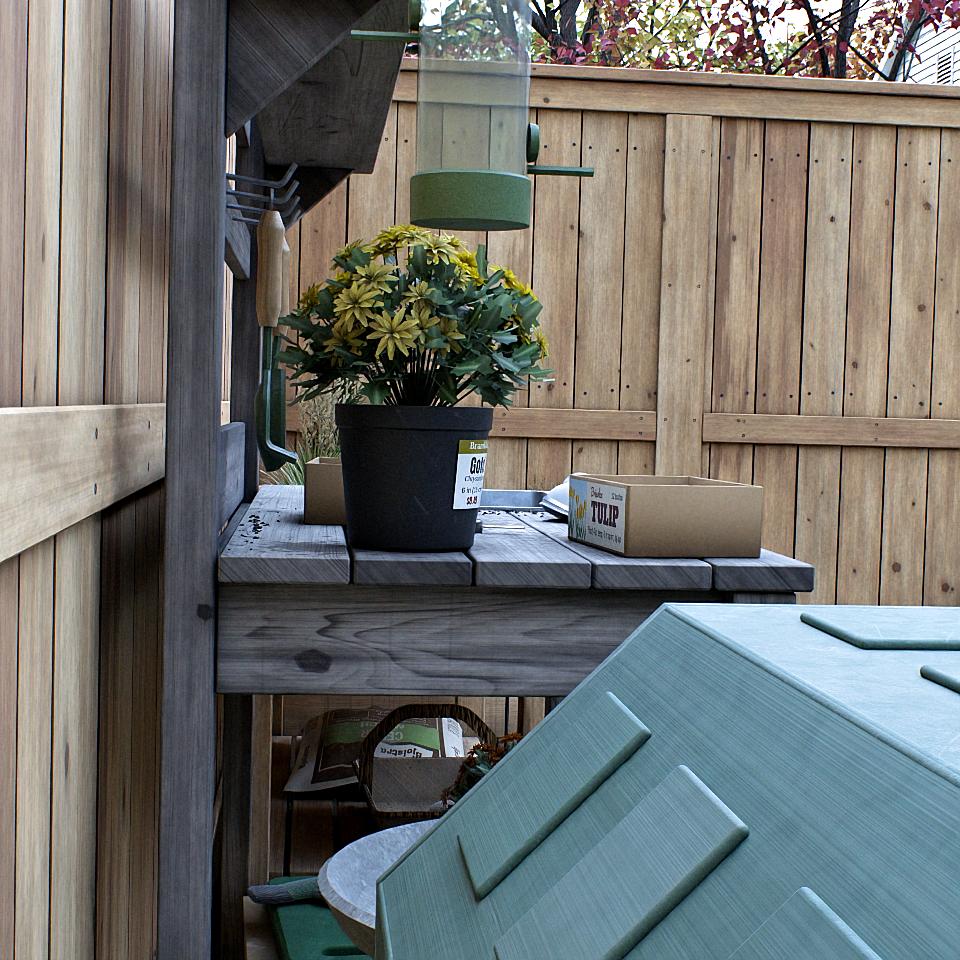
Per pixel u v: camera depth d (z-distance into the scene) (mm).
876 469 5039
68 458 1157
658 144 4922
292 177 2526
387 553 1490
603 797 728
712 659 768
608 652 1500
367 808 3300
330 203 4829
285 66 1436
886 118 4974
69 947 1327
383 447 1491
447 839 864
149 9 1786
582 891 641
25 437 982
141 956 1945
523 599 1490
